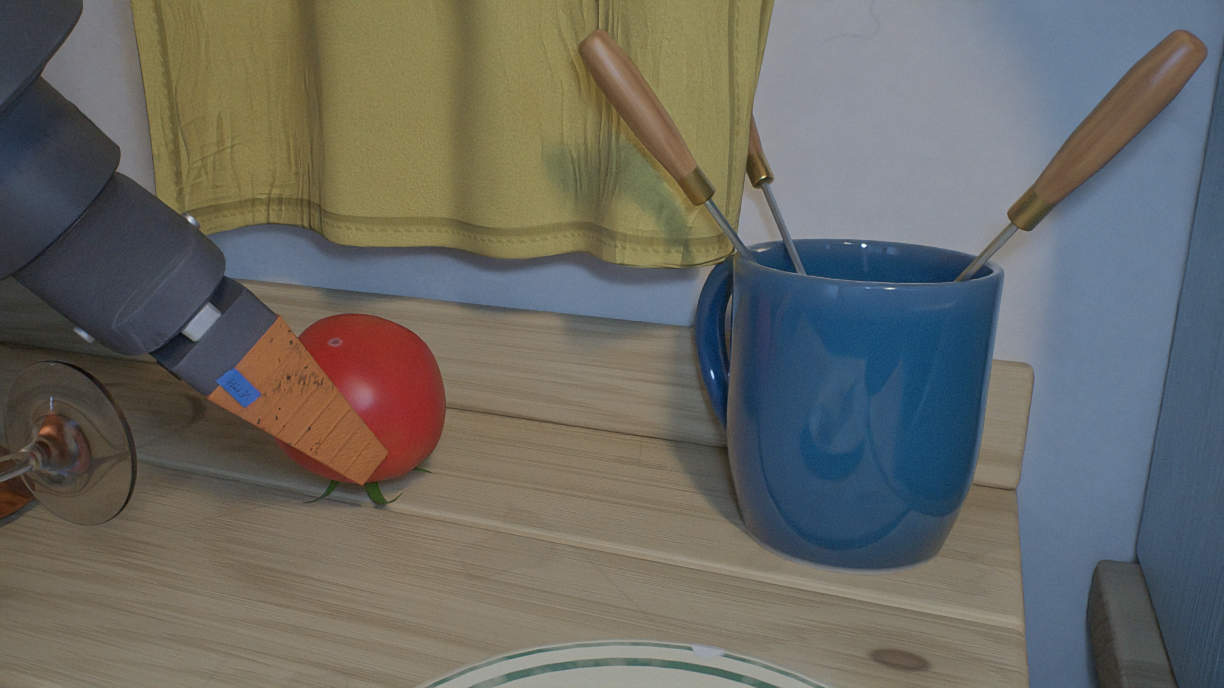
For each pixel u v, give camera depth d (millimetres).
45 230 260
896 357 289
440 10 379
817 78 390
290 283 503
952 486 310
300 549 327
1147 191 360
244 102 421
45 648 268
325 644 273
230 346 260
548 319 437
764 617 291
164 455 404
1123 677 303
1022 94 366
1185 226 358
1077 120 362
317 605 293
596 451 418
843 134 392
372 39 377
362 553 325
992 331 305
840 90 388
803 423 303
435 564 319
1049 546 402
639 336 422
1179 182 355
